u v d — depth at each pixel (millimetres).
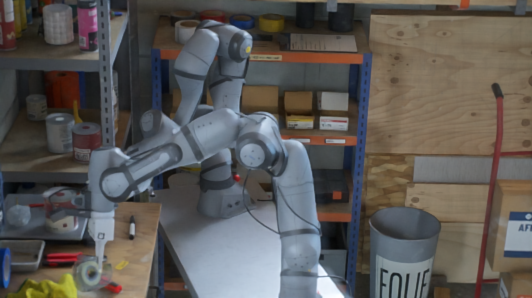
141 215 3515
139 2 4470
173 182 4433
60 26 3531
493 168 3935
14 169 3616
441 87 4500
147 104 4672
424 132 4569
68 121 3725
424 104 4525
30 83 4335
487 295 4712
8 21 3448
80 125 3694
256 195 3872
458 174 4575
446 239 4647
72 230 3318
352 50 4132
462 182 4588
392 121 4549
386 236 4248
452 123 4557
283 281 2932
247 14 4499
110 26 3766
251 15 4500
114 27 3756
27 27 3721
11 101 3990
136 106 4498
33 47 3524
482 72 4480
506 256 3936
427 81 4489
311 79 4631
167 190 3890
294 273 2913
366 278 4812
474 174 4576
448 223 4621
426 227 4470
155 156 2755
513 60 4464
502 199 3831
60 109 4130
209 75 4617
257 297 3228
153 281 4015
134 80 4440
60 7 3586
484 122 4558
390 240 4249
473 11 4461
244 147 2691
